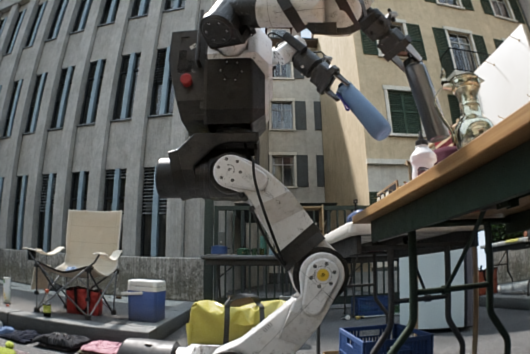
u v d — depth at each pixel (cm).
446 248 134.6
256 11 86.7
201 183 100.9
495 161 47.2
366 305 430.4
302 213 98.5
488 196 49.1
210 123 101.7
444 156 139.9
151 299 289.9
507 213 104.0
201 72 103.2
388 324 128.2
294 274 93.4
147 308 288.2
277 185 97.7
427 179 62.6
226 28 87.4
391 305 129.3
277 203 97.4
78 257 327.8
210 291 521.8
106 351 197.1
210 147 101.7
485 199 49.9
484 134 43.9
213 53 99.8
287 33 130.3
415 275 102.5
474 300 146.1
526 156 39.8
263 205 92.7
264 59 101.0
